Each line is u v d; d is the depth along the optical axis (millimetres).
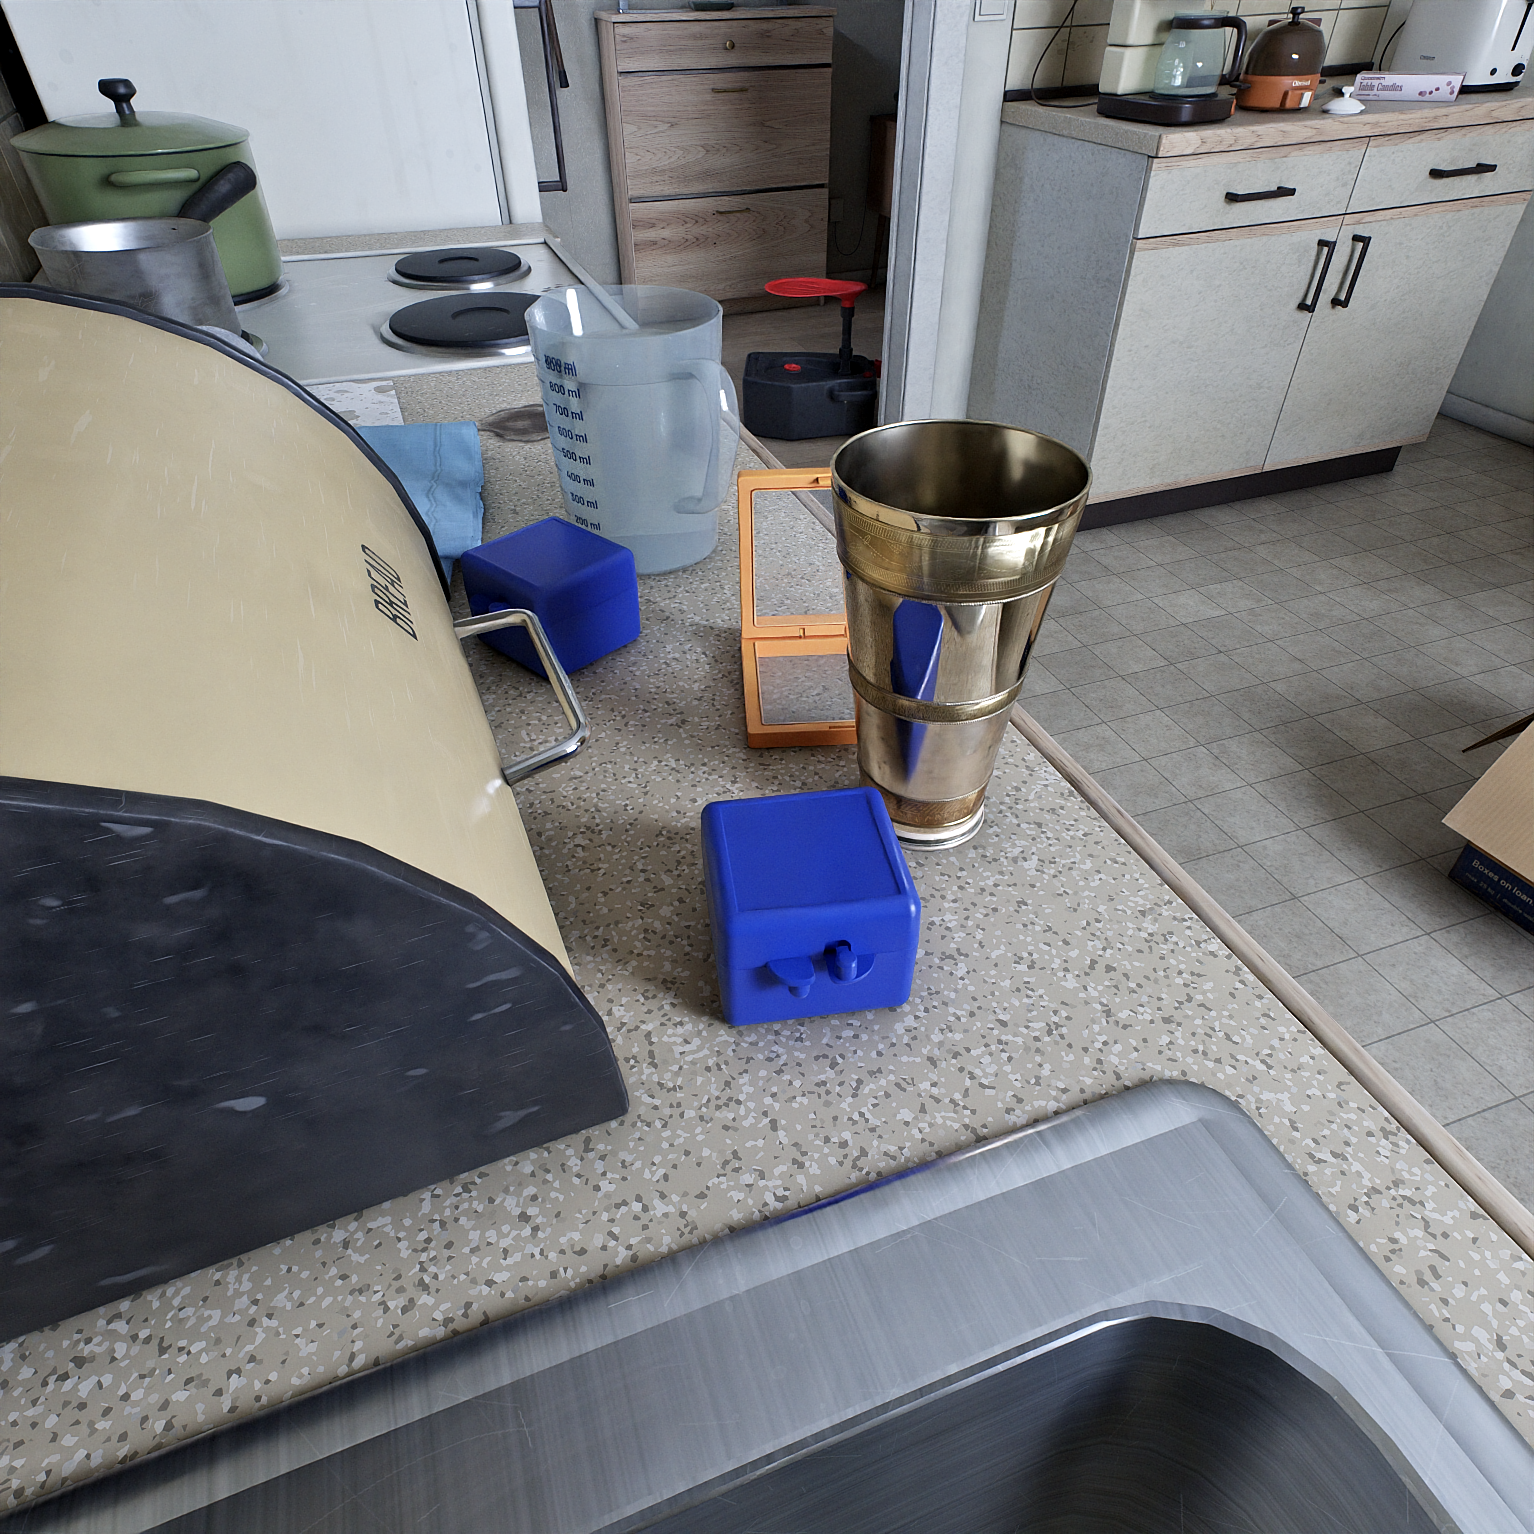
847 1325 282
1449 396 3166
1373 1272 292
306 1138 282
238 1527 249
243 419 432
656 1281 290
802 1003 354
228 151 1035
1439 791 1796
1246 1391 293
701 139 3749
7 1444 266
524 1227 306
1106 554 2508
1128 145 2083
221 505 352
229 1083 259
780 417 3069
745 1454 258
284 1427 263
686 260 3970
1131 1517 347
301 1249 302
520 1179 318
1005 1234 301
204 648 275
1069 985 376
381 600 385
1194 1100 334
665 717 510
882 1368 273
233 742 249
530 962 275
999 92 2416
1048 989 374
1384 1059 1368
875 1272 293
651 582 620
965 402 2863
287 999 250
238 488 372
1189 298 2248
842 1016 365
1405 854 1673
